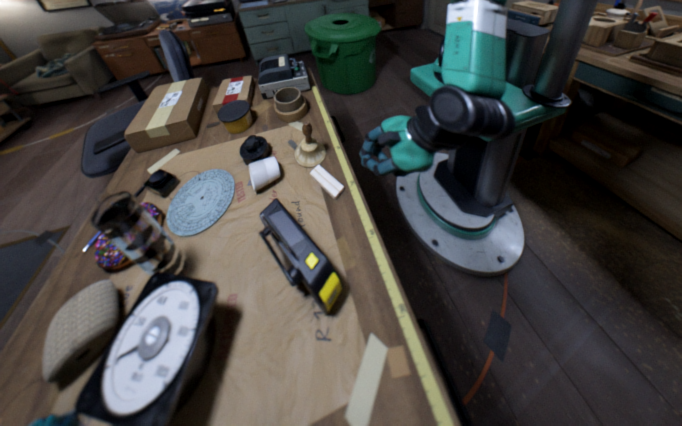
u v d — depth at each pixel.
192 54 2.573
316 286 0.332
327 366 0.301
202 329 0.289
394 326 0.328
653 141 1.088
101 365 0.268
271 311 0.351
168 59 1.303
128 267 0.416
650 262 0.811
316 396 0.282
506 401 0.599
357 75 1.738
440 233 0.912
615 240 0.874
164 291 0.322
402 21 2.807
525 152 1.239
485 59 0.304
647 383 0.604
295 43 2.390
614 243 0.866
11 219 1.145
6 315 0.827
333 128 0.682
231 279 0.389
